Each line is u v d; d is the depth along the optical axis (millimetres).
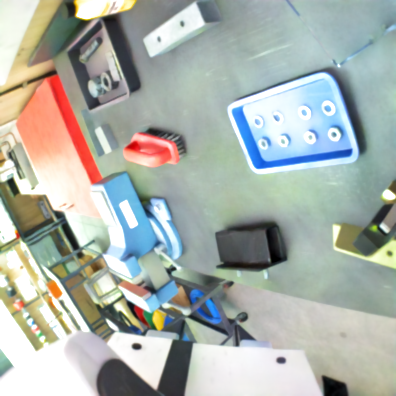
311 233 566
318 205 528
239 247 664
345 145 440
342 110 396
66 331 6655
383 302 503
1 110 1517
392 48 330
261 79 498
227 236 691
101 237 4894
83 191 1357
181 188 808
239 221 702
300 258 614
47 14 687
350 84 395
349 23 354
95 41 749
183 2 531
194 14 475
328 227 532
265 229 602
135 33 664
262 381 160
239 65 516
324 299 612
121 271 902
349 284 547
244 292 2661
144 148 776
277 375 165
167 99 691
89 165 1243
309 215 552
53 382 72
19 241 6183
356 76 384
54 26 748
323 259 571
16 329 5820
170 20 517
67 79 1019
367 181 440
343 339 2016
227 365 175
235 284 2706
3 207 5809
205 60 563
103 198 860
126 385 82
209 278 2986
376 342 1794
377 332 1757
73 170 1335
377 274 491
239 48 499
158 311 2610
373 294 513
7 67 807
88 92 893
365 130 409
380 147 403
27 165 2086
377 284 499
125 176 888
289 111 485
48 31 763
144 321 2936
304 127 478
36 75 1223
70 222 6007
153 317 2629
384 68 350
